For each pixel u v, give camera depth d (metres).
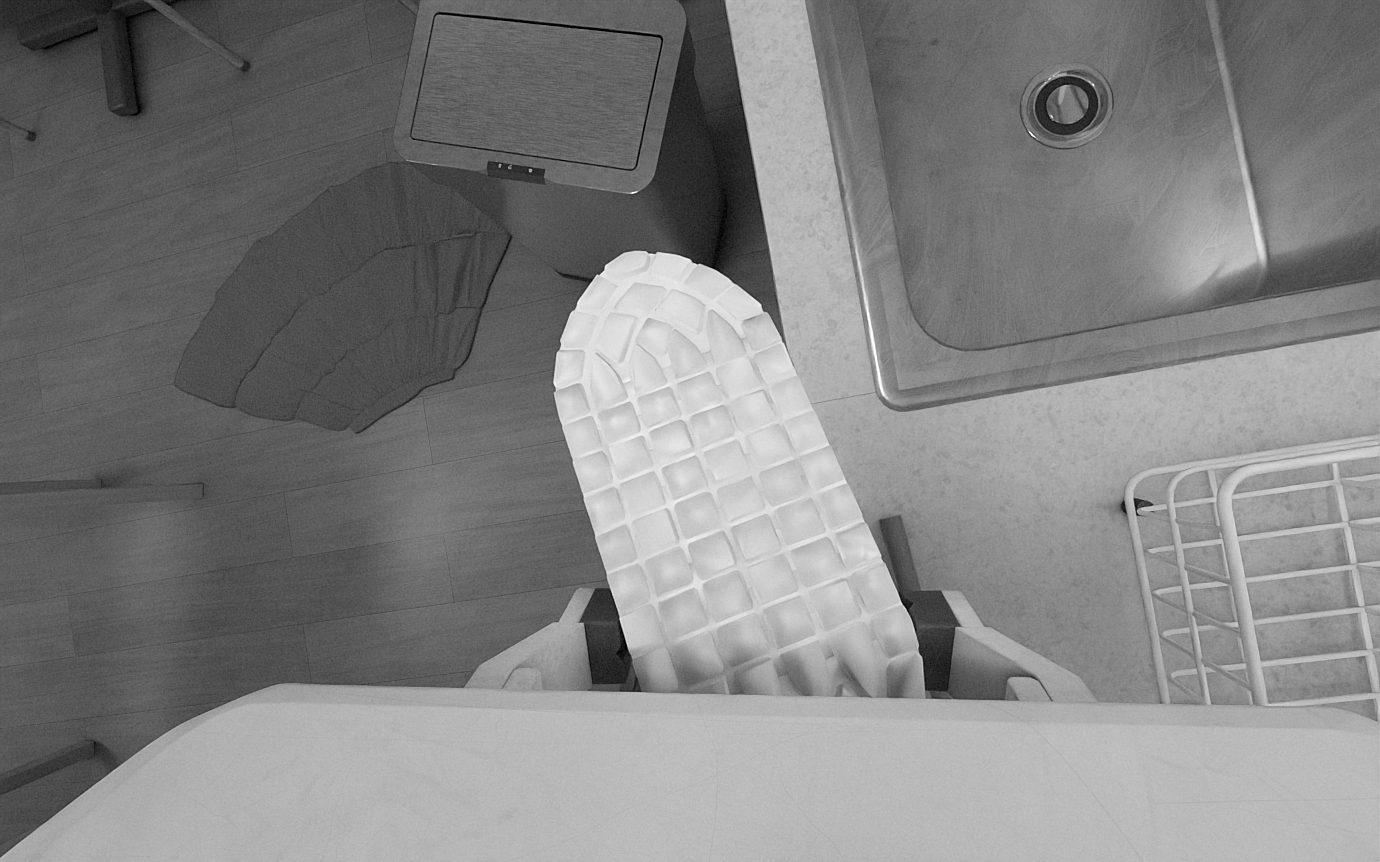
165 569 1.567
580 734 0.087
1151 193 0.559
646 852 0.070
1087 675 0.430
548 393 1.402
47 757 1.513
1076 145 0.568
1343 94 0.453
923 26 0.591
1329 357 0.406
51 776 1.625
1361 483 0.370
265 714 0.094
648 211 0.833
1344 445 0.340
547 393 1.402
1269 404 0.412
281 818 0.076
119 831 0.074
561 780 0.080
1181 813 0.071
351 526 1.482
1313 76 0.473
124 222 1.590
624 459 0.138
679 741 0.085
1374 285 0.400
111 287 1.596
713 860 0.068
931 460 0.447
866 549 0.126
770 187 0.466
